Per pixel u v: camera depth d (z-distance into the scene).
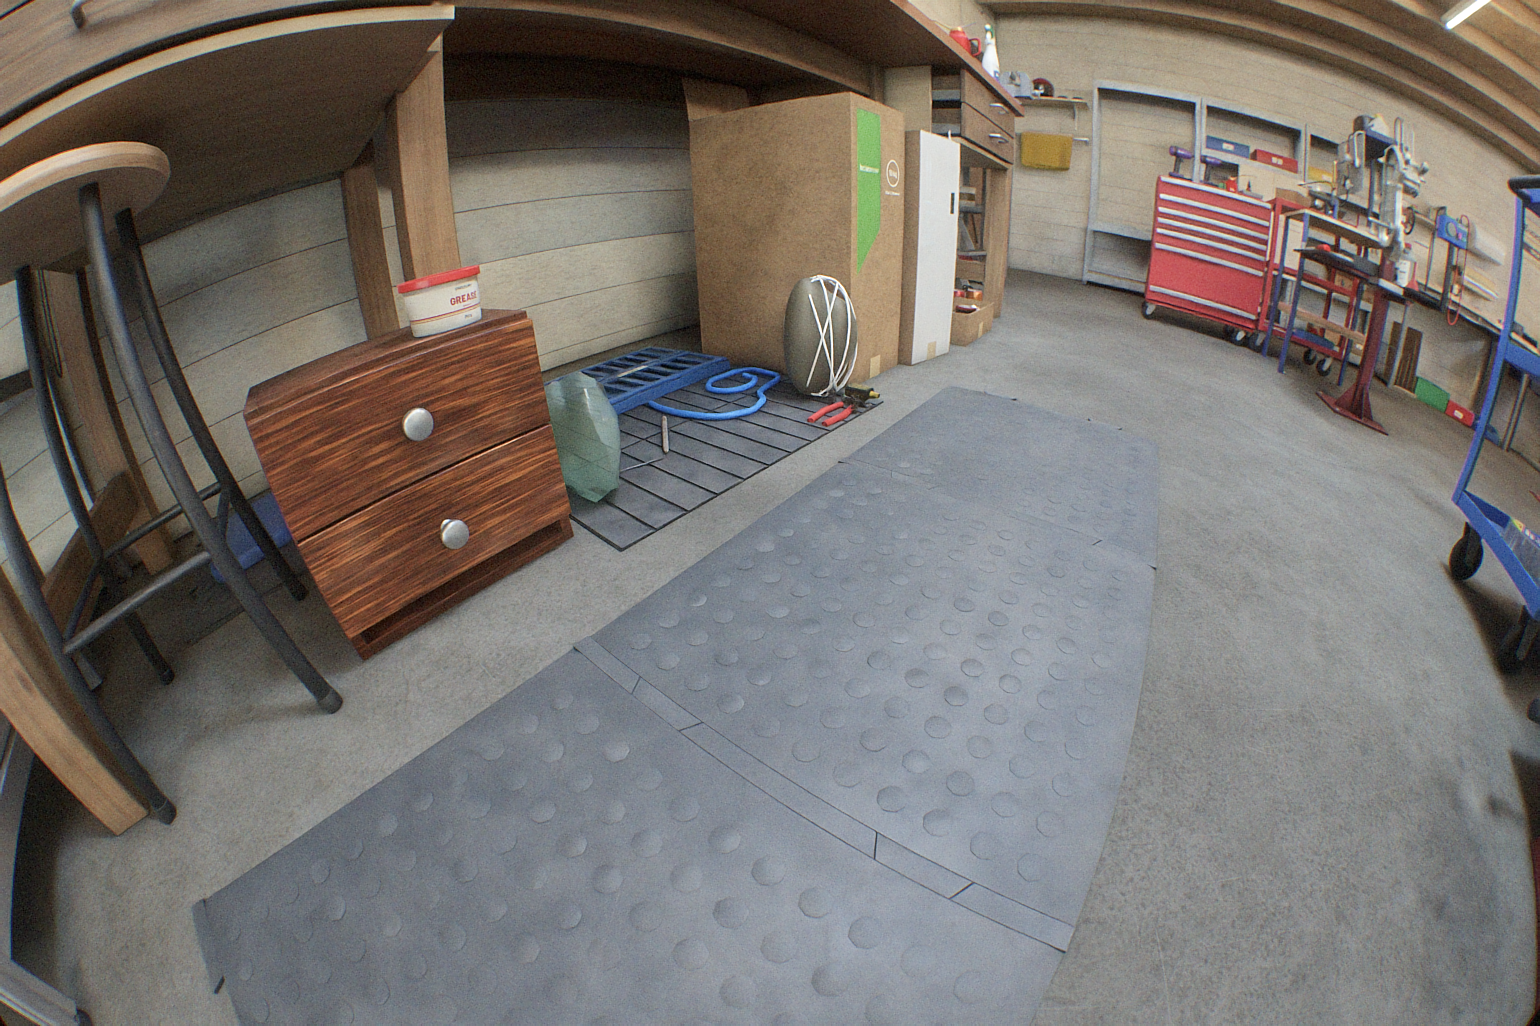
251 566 0.576
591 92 1.042
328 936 0.199
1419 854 0.128
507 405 0.514
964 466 0.795
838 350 0.993
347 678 0.430
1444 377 1.684
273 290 0.722
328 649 0.462
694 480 0.777
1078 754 0.352
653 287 1.587
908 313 1.233
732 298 1.231
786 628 0.508
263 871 0.221
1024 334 1.692
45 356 0.271
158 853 0.179
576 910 0.266
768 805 0.344
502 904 0.261
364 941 0.207
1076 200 3.583
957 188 1.167
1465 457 0.904
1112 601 0.507
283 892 0.213
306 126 0.384
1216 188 1.727
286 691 0.398
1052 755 0.357
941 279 1.257
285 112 0.313
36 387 0.144
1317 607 0.441
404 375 0.411
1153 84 2.602
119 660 0.355
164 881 0.160
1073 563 0.571
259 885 0.209
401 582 0.462
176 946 0.118
